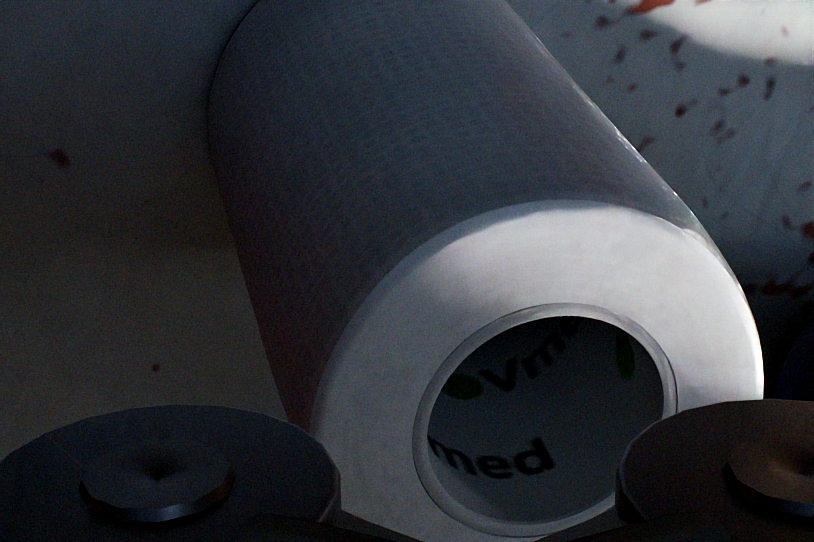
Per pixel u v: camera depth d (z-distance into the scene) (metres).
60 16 0.189
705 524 0.064
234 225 0.172
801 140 0.222
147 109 0.197
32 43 0.189
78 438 0.073
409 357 0.133
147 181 0.201
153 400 0.217
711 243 0.138
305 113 0.161
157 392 0.216
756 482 0.067
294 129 0.160
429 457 0.144
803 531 0.064
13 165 0.196
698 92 0.214
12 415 0.213
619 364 0.152
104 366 0.212
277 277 0.149
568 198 0.130
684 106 0.215
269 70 0.175
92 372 0.212
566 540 0.067
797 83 0.217
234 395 0.219
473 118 0.145
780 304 0.234
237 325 0.214
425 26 0.167
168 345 0.213
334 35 0.170
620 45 0.208
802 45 0.214
